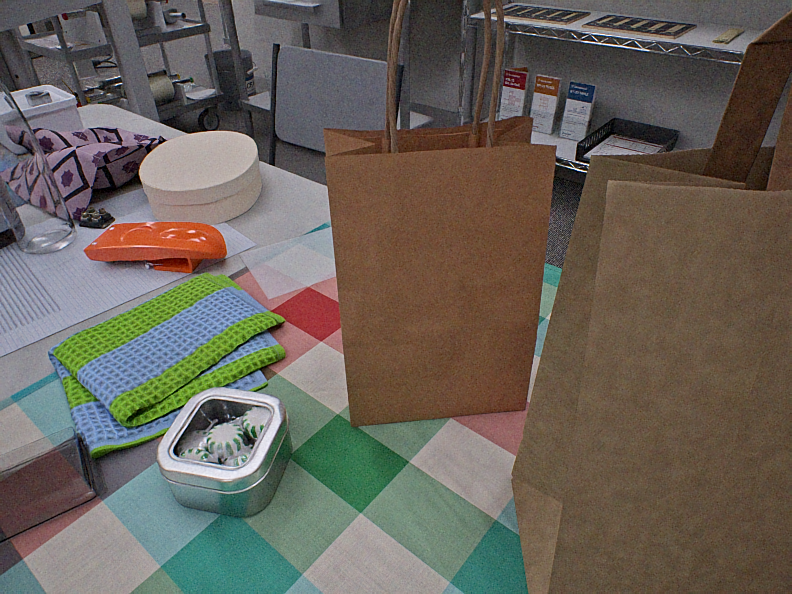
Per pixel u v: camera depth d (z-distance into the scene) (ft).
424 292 1.218
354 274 1.176
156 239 1.972
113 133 2.856
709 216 0.634
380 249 1.152
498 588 1.092
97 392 1.434
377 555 1.150
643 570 0.883
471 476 1.298
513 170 1.106
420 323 1.257
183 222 2.063
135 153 2.483
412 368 1.322
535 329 1.298
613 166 0.706
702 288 0.666
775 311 0.673
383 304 1.213
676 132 6.792
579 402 0.754
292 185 2.573
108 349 1.567
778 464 0.770
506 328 1.284
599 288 0.688
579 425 0.770
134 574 1.129
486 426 1.415
